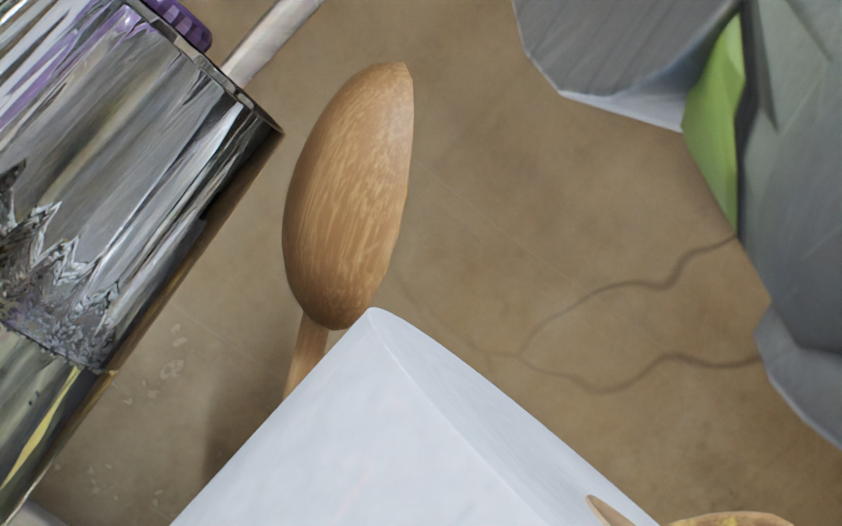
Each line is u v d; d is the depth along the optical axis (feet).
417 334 0.766
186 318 1.859
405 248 1.922
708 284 2.060
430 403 0.576
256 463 0.635
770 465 2.151
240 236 1.857
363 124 1.465
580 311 2.012
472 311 1.967
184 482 1.902
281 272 1.882
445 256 1.940
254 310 1.882
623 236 2.007
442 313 1.956
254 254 1.867
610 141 1.973
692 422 2.098
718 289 2.066
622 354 2.044
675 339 2.063
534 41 0.176
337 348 0.672
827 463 2.179
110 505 1.881
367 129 1.461
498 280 1.969
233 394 1.897
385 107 1.466
